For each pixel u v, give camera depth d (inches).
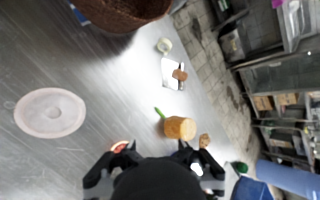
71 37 14.49
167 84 21.88
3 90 11.66
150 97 20.09
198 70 76.51
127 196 2.90
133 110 18.38
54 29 13.71
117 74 17.22
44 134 11.59
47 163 13.10
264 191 35.37
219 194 5.16
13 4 12.22
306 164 104.77
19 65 12.23
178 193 2.84
